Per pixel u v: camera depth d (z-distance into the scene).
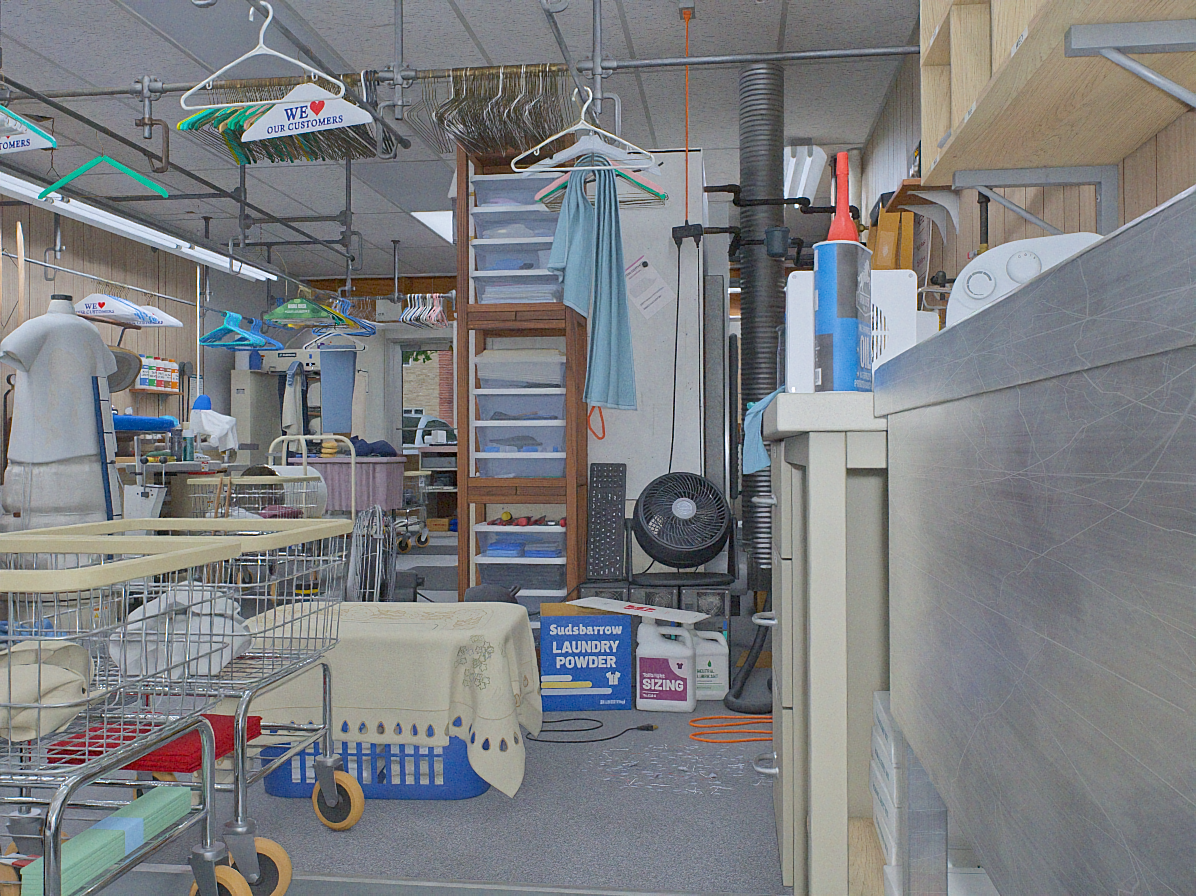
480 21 4.002
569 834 2.221
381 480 7.634
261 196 6.730
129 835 1.538
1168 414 0.343
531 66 3.375
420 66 4.468
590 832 2.233
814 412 1.091
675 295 3.880
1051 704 0.471
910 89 4.274
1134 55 1.428
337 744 2.492
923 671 0.790
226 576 6.634
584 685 3.271
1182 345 0.321
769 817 2.319
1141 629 0.367
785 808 1.772
